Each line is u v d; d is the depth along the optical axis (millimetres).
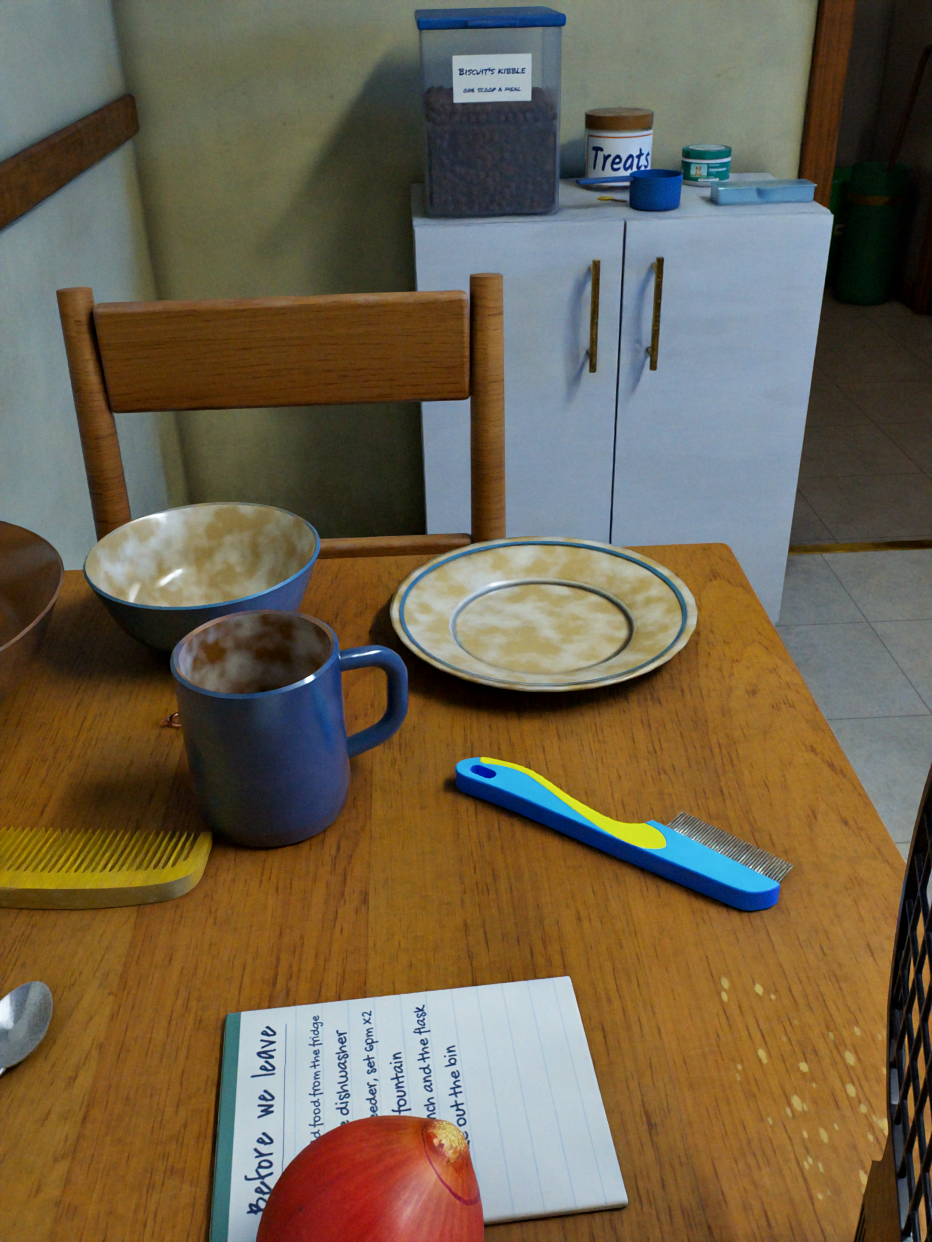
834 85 1914
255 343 922
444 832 584
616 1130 435
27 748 653
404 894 546
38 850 569
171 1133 438
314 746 554
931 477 2754
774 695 683
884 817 1696
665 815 591
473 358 942
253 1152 426
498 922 529
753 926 523
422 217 1718
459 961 509
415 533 2311
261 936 525
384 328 921
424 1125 357
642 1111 442
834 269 4240
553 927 526
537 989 489
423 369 940
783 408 1827
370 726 615
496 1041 467
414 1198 338
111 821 597
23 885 540
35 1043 468
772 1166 421
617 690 691
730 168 1987
